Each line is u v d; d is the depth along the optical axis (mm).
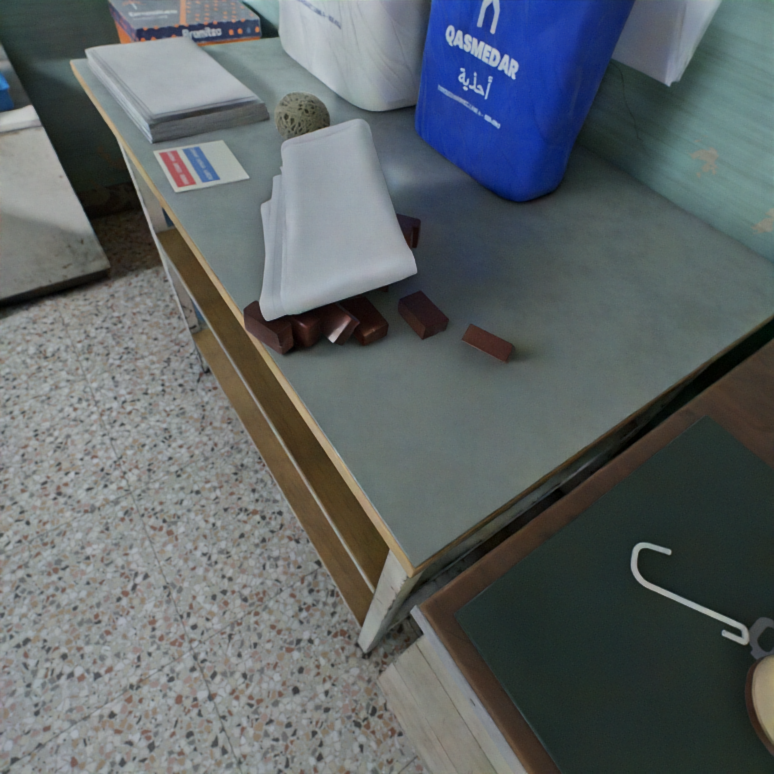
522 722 266
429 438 373
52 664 892
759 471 381
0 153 1096
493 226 561
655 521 345
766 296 532
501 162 571
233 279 461
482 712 273
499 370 424
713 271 551
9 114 1093
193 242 492
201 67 684
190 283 870
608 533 336
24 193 1180
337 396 389
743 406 428
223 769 825
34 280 1346
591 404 411
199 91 638
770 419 421
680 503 356
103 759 818
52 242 1300
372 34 629
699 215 625
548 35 460
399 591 478
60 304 1436
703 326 489
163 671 903
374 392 395
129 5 1210
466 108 586
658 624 302
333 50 698
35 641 911
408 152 649
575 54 462
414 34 647
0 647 900
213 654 928
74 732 835
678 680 283
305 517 939
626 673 283
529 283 503
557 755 255
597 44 468
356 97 700
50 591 965
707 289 529
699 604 312
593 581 314
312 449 688
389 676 687
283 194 472
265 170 585
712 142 579
